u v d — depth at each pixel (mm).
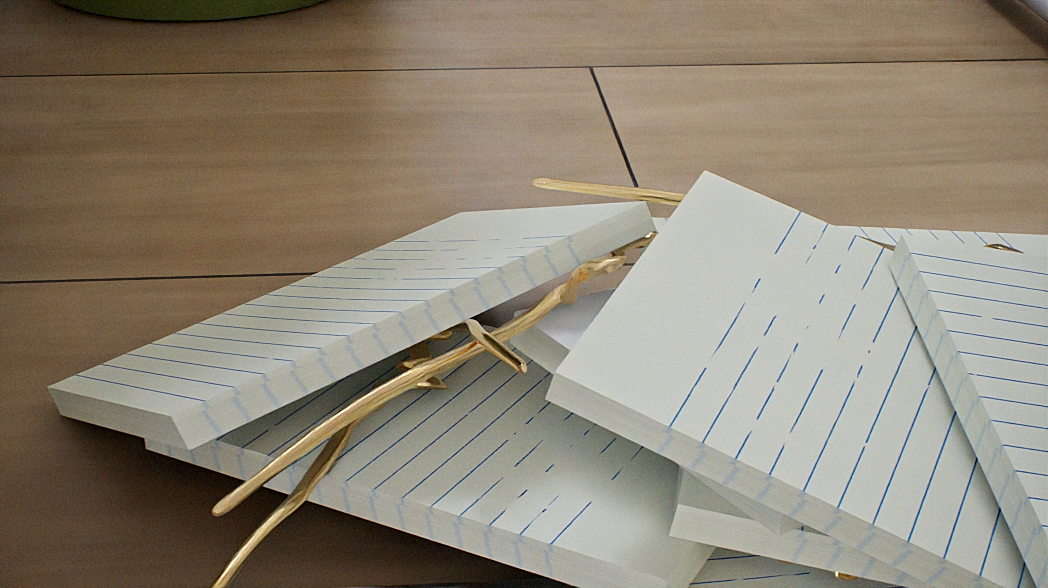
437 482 366
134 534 382
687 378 343
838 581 359
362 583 367
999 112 642
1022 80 675
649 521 352
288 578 369
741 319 364
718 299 368
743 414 337
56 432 421
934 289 368
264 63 675
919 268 374
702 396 339
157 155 585
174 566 372
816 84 666
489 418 399
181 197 553
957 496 329
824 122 628
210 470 407
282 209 546
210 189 560
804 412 342
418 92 648
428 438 388
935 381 359
